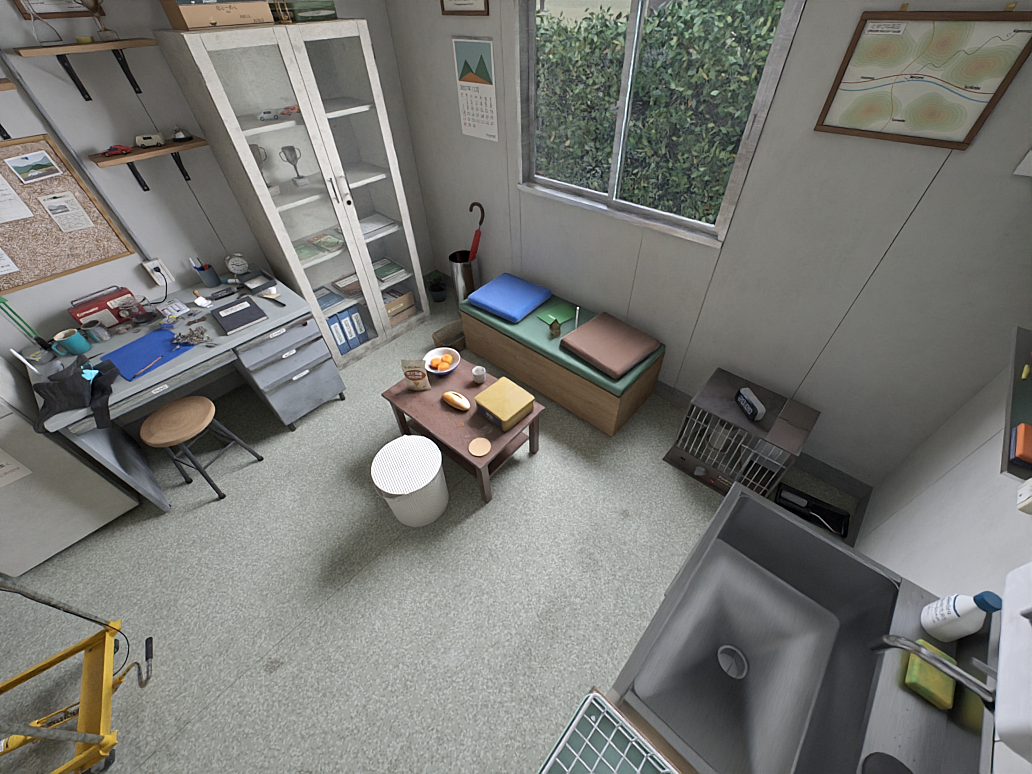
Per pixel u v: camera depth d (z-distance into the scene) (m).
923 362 1.503
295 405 2.270
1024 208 1.151
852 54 1.209
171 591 1.764
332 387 2.400
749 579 1.174
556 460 2.191
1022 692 0.470
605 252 2.202
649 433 2.303
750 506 1.098
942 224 1.279
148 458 2.281
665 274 2.028
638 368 2.081
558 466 2.163
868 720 0.752
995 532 0.945
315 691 1.496
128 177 1.865
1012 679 0.491
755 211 1.611
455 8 2.017
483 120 2.277
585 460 2.186
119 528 1.983
